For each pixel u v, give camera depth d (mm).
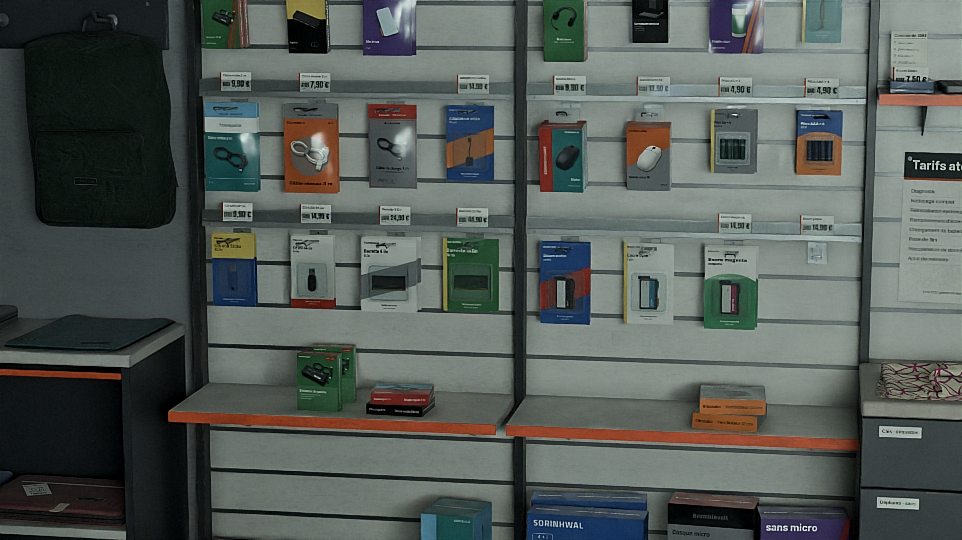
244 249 4109
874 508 3651
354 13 4061
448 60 4042
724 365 4040
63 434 4337
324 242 4078
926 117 3895
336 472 4220
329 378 3951
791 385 4023
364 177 4110
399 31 3978
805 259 3979
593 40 3985
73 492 4140
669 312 4002
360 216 4098
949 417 3589
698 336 4040
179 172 4210
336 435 4207
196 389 4201
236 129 4066
